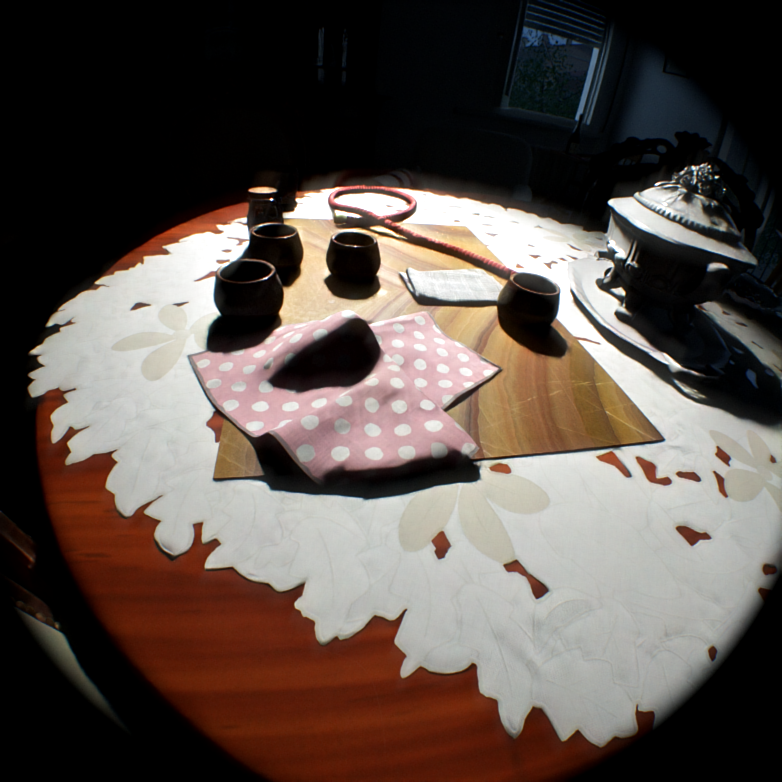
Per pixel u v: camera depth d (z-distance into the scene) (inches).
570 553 10.04
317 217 29.73
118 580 8.25
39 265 84.79
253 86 40.67
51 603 9.69
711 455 13.49
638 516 11.13
